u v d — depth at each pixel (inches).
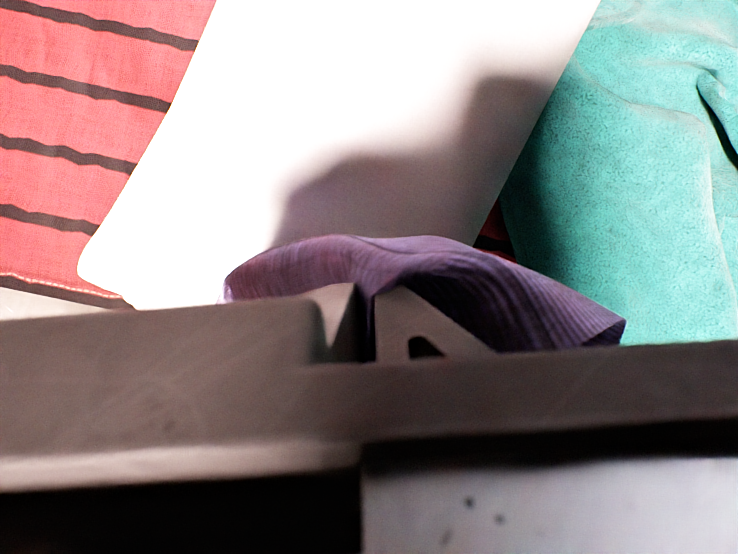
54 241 8.94
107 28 9.22
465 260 3.59
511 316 3.56
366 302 3.50
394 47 7.10
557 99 9.02
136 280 7.45
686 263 8.53
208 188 7.08
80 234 8.97
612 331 4.75
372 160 7.30
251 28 7.58
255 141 6.98
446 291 3.84
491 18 7.04
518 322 3.53
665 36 8.76
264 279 4.84
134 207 7.44
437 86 7.18
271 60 6.95
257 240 7.31
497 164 7.20
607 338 4.81
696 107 9.45
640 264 8.93
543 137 9.27
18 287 8.87
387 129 7.26
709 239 8.35
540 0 6.93
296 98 6.95
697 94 9.49
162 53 9.23
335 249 4.04
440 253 3.69
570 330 3.50
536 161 9.26
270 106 6.93
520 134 7.23
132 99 9.15
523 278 3.57
